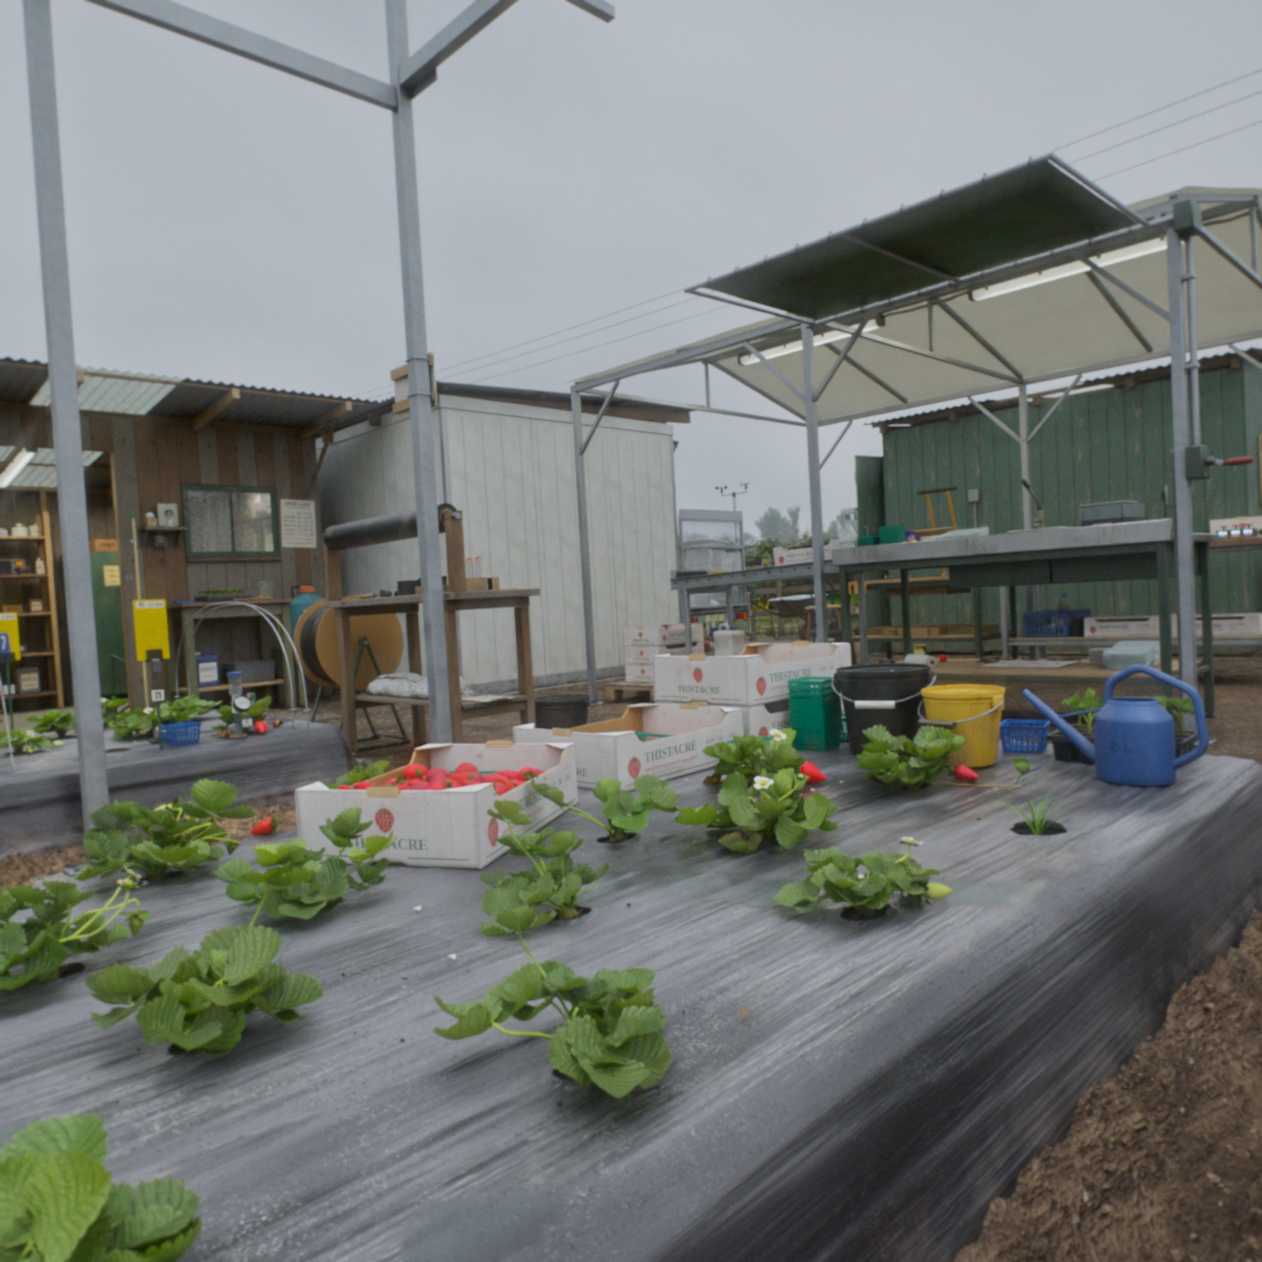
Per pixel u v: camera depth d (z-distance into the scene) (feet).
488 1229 2.010
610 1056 2.543
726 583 18.559
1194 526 23.381
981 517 27.355
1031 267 17.619
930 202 10.761
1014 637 22.447
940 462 28.159
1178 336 11.966
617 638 27.297
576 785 6.188
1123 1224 3.067
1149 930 4.276
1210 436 22.994
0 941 3.580
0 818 8.818
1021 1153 3.072
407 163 11.472
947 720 6.672
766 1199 2.302
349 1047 2.900
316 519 25.973
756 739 6.321
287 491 25.391
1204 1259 3.050
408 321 11.565
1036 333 20.372
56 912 3.699
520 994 2.786
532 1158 2.268
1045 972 3.530
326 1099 2.589
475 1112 2.485
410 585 14.268
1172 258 11.953
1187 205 11.584
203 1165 2.307
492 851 4.902
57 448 8.828
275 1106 2.573
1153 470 23.969
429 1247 1.962
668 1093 2.544
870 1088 2.699
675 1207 2.159
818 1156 2.461
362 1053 2.863
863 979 3.179
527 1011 2.745
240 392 22.049
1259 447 23.213
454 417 23.404
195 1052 2.926
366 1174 2.231
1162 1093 3.585
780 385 24.800
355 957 3.655
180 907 4.410
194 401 22.409
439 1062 2.777
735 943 3.584
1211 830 5.216
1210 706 14.088
